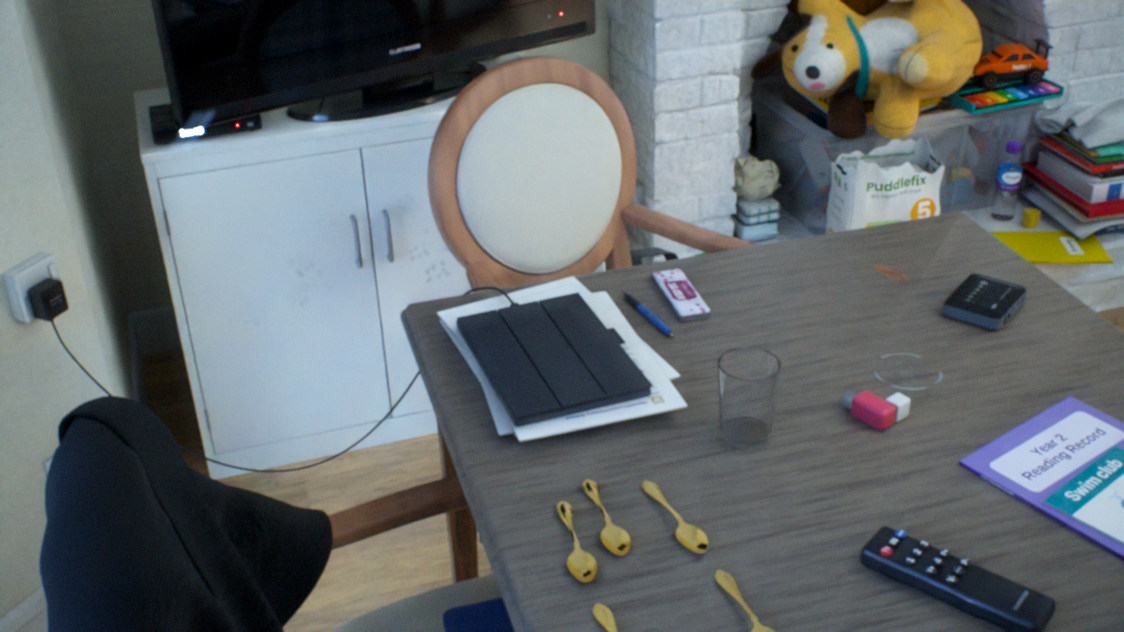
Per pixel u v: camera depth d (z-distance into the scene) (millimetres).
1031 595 1217
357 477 2676
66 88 2573
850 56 2976
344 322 2599
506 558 1322
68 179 2247
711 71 2919
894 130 2936
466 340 1643
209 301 2482
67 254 2136
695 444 1484
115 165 2891
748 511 1375
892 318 1718
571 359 1581
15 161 1998
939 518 1355
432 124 2452
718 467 1444
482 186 2079
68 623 1071
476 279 2072
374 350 2654
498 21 2509
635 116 3057
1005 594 1219
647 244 3139
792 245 1913
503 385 1535
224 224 2415
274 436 2678
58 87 2399
